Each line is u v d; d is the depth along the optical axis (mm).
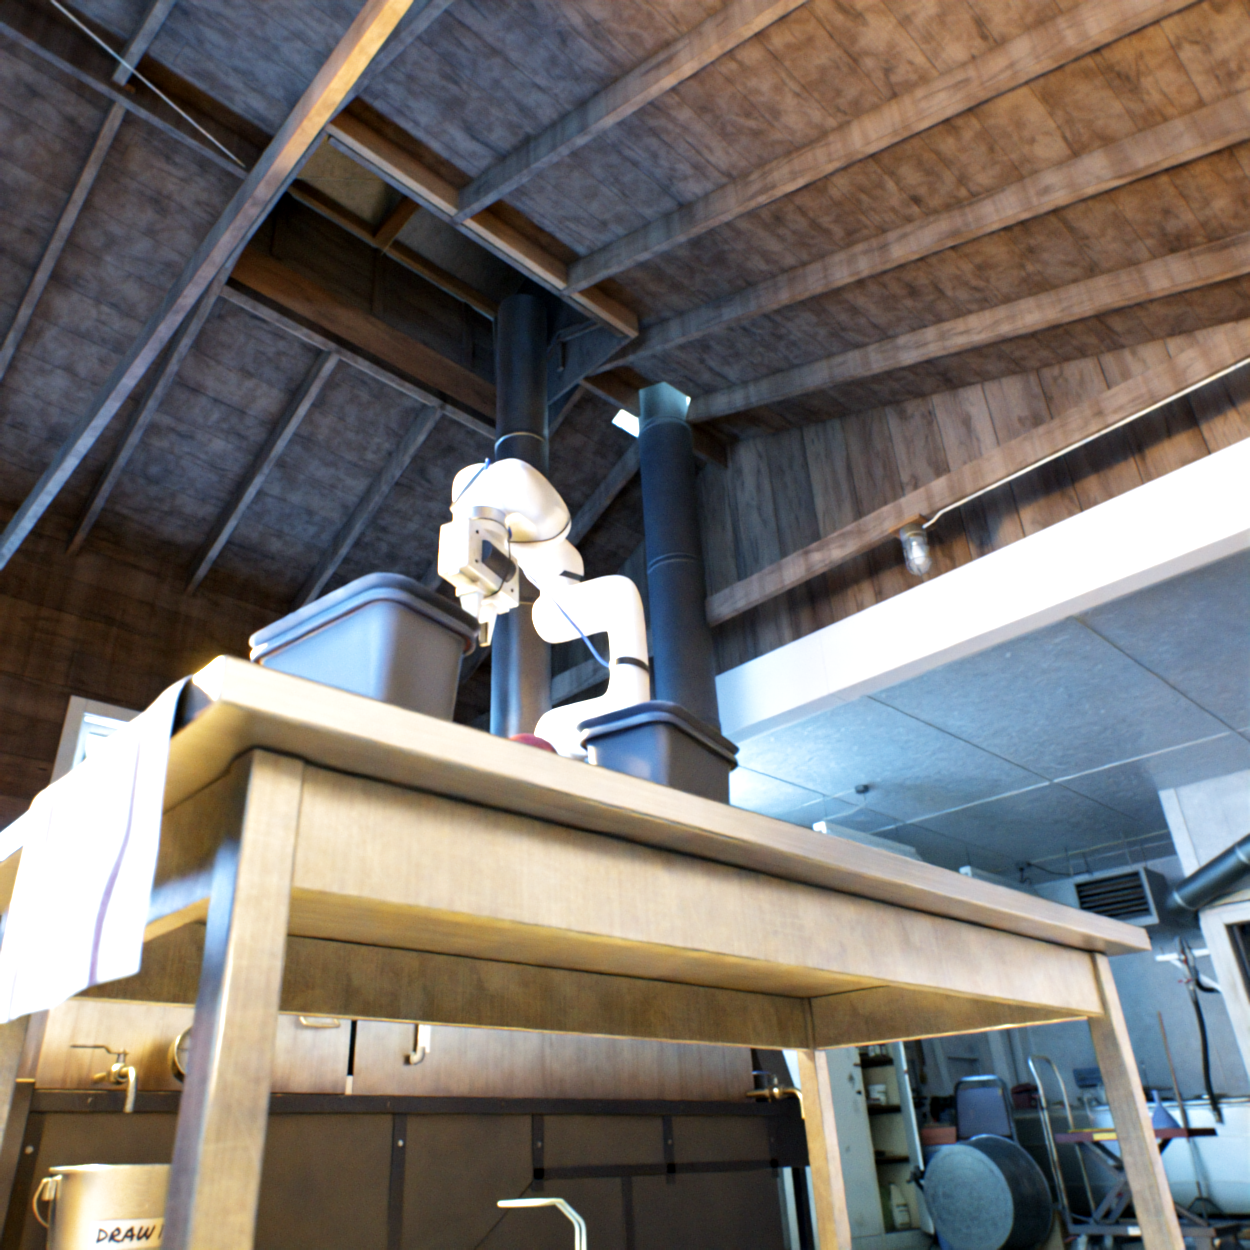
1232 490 3753
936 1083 8548
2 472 4779
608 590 1483
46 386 4585
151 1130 2237
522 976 1434
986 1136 6089
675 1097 3367
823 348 4798
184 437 4956
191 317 4495
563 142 3597
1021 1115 7682
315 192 5135
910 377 4886
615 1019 1524
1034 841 8640
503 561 1346
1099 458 4229
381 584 838
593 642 6446
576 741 1413
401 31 3243
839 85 3255
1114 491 4135
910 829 8195
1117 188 3432
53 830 788
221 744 677
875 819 7918
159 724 656
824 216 3884
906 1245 6719
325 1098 2507
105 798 701
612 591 1479
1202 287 3823
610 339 4931
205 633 5382
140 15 3611
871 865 1066
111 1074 2120
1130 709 6084
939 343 4370
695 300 4632
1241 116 2942
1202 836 7226
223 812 708
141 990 1080
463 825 786
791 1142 3645
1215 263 3547
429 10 3132
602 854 879
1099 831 8430
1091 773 7108
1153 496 3970
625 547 6373
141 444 4909
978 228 3564
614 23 3204
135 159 4110
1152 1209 1354
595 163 3866
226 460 5108
